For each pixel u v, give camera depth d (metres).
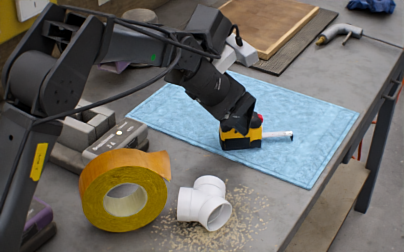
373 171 2.083
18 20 1.073
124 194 0.958
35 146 0.618
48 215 0.838
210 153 1.060
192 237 0.879
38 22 0.641
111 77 1.286
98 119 0.997
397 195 2.303
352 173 2.071
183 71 0.884
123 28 0.714
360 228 2.141
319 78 1.306
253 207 0.940
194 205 0.874
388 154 2.540
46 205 0.841
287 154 1.056
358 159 2.228
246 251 0.857
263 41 1.392
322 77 1.311
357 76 1.321
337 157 1.059
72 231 0.880
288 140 1.093
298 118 1.157
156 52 0.763
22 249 0.810
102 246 0.856
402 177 2.403
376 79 1.312
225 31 0.909
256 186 0.985
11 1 1.044
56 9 0.657
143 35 0.728
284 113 1.171
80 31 0.612
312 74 1.321
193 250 0.856
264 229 0.897
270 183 0.992
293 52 1.393
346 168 2.096
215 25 0.889
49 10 0.648
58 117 0.599
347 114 1.175
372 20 1.604
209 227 0.889
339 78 1.310
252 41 1.392
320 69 1.343
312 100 1.217
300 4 1.603
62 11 0.667
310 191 0.976
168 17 1.570
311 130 1.123
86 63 0.637
